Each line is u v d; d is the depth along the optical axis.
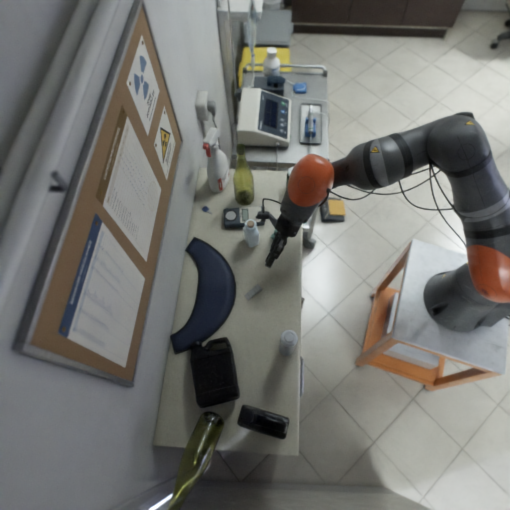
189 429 1.094
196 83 1.384
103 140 0.656
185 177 1.296
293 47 3.100
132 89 0.769
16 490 0.493
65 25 0.545
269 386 1.144
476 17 3.244
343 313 2.111
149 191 0.904
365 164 1.006
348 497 1.438
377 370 1.975
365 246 2.293
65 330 0.566
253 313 1.244
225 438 1.083
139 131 0.821
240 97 1.647
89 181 0.615
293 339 1.036
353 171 1.048
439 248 1.542
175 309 1.258
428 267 1.505
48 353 0.520
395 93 2.856
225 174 1.409
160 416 1.110
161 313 1.100
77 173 0.586
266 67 1.649
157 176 0.959
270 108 1.611
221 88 1.948
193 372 1.107
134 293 0.842
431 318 1.414
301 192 1.078
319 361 1.998
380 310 1.963
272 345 1.198
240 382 1.150
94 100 0.641
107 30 0.541
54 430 0.574
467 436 1.835
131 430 0.905
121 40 0.724
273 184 1.470
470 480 1.755
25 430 0.504
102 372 0.693
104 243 0.680
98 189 0.646
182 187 1.263
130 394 0.885
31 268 0.499
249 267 1.317
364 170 1.013
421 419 1.870
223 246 1.354
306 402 1.910
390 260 2.250
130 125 0.769
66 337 0.570
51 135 0.437
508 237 1.010
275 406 1.119
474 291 1.237
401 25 3.006
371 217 2.382
